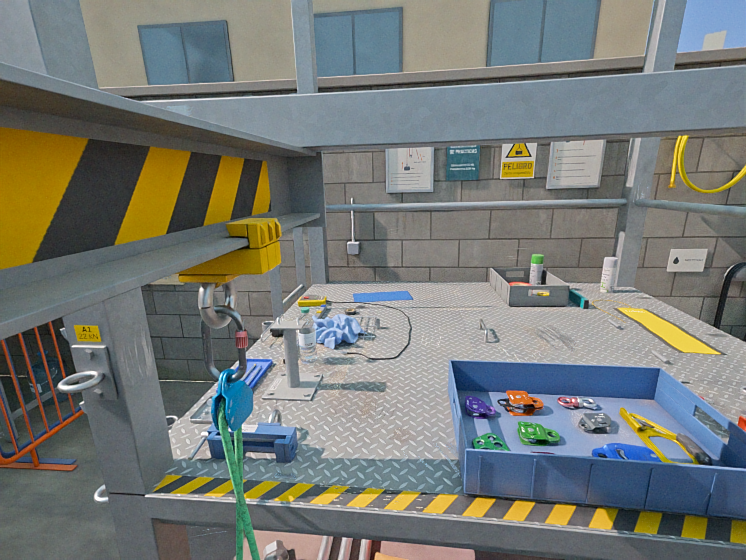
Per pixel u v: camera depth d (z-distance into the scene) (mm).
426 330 1675
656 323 1693
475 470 779
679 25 1885
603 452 882
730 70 516
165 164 359
